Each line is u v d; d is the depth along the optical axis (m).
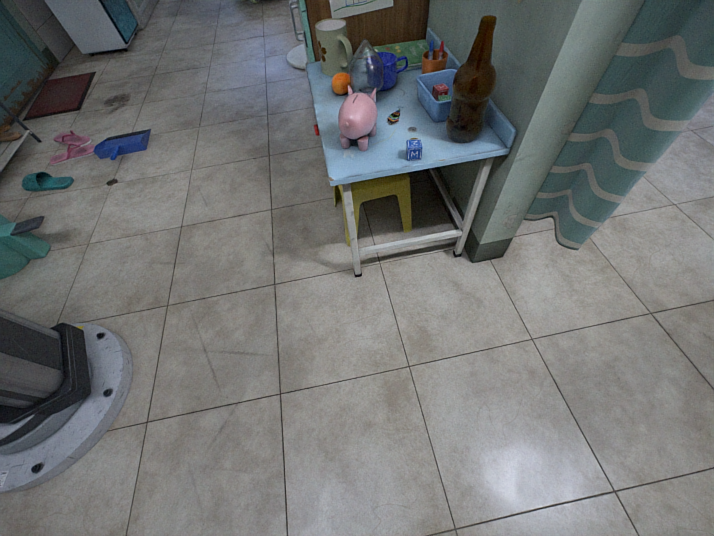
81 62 2.350
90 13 2.186
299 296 1.088
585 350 0.918
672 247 1.094
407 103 0.878
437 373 0.911
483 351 0.937
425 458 0.795
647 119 0.598
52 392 0.791
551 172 0.813
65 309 1.124
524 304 1.013
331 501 0.758
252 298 1.096
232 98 1.902
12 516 0.786
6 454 0.825
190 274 1.174
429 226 1.224
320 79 0.993
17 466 0.807
